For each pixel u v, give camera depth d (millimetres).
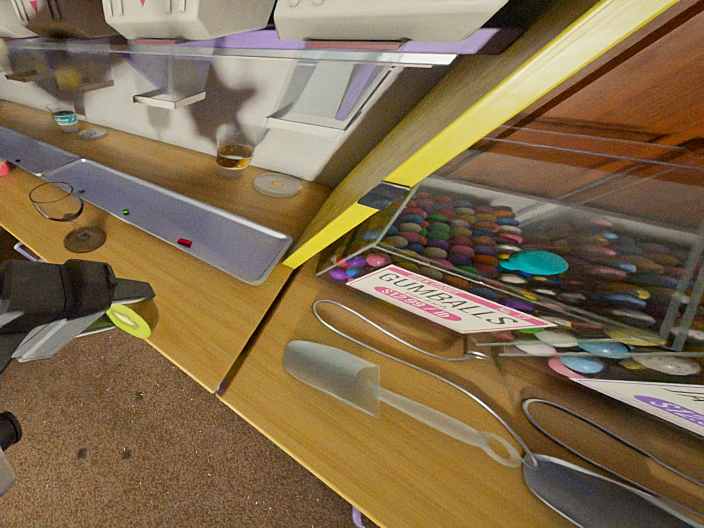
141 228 405
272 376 260
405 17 105
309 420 231
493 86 125
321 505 650
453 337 283
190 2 146
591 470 200
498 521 182
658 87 246
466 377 252
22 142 738
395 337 283
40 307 125
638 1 88
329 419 231
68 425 798
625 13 91
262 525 628
